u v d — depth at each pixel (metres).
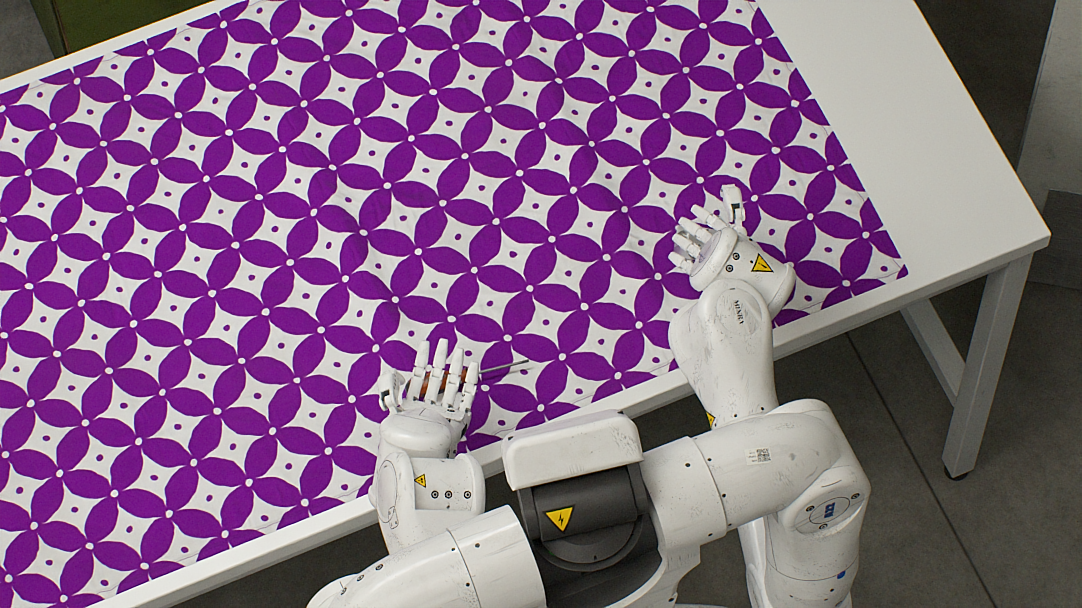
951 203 3.617
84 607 3.406
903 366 4.313
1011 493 4.221
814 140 3.659
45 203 3.642
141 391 3.526
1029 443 4.255
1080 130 3.974
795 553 2.968
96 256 3.608
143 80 3.717
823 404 2.958
